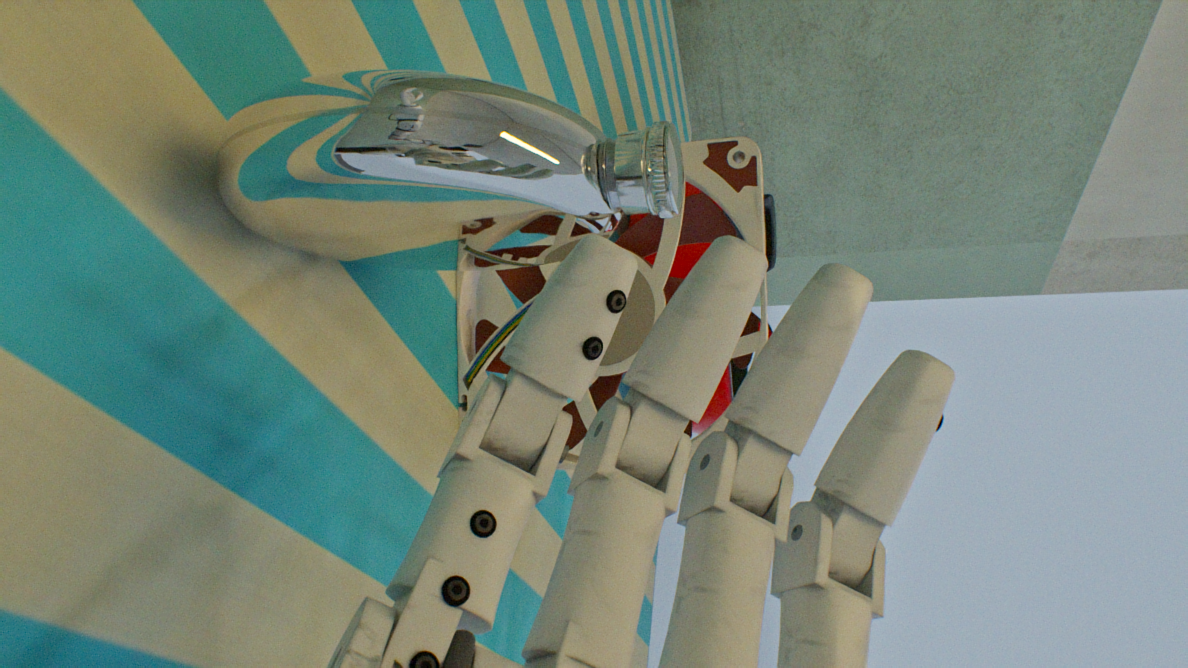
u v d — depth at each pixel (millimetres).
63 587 119
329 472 191
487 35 306
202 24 153
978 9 858
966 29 882
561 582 90
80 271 124
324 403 190
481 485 89
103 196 129
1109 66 889
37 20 118
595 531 94
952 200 1113
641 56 655
